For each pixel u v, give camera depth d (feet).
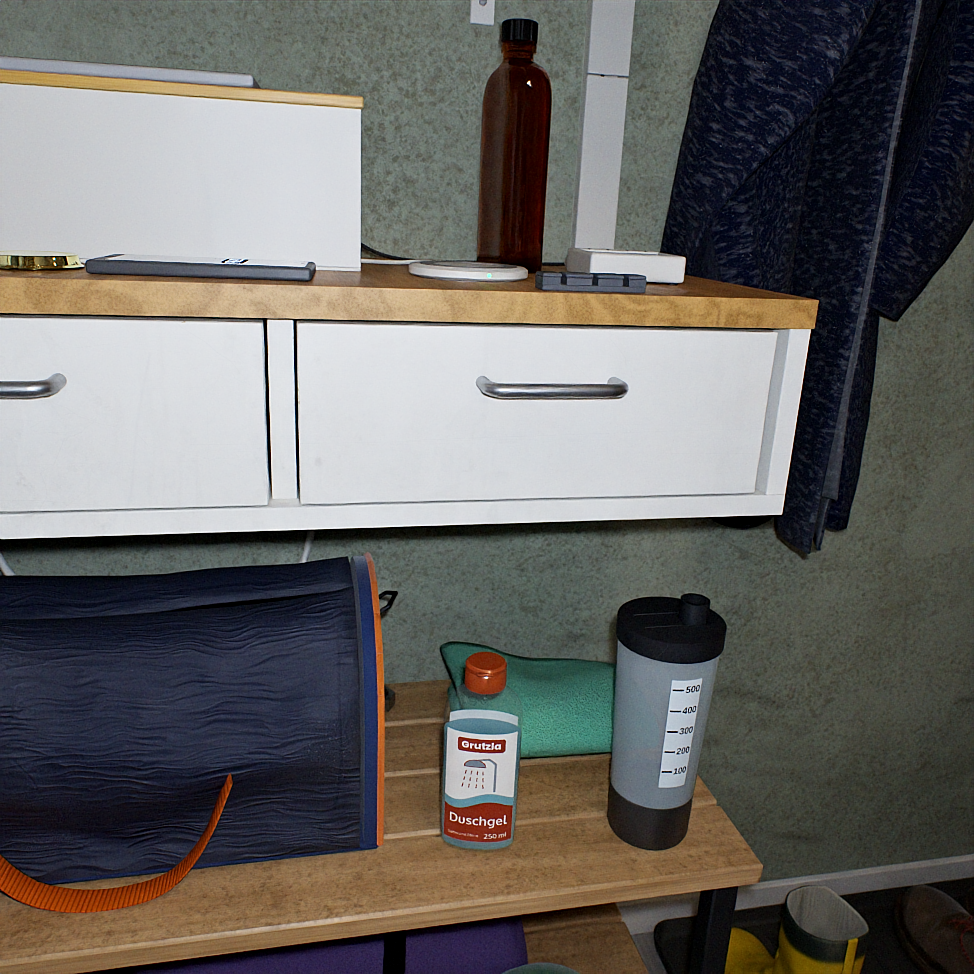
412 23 2.836
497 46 2.912
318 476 2.054
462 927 3.350
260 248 2.313
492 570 3.498
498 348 2.054
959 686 4.226
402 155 2.952
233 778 2.331
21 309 1.805
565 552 3.544
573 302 2.052
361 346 1.984
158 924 2.284
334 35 2.798
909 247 3.044
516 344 2.060
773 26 2.691
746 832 4.217
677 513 2.299
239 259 2.131
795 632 3.915
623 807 2.635
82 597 2.580
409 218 3.018
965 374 3.694
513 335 2.052
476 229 3.078
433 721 3.262
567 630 3.657
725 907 2.651
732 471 2.289
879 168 2.751
